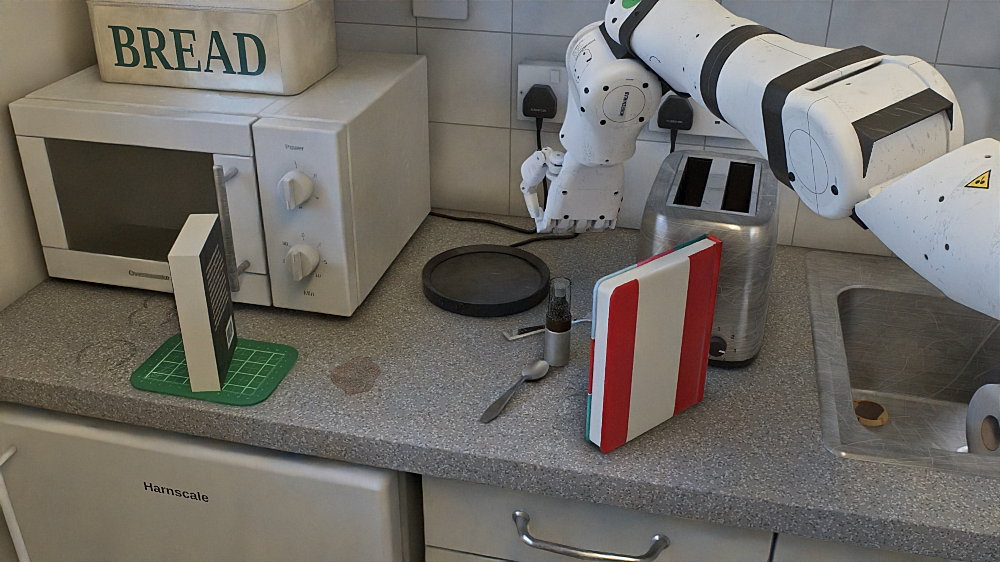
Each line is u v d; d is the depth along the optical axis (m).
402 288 1.317
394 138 1.298
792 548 1.003
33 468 1.183
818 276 1.353
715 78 0.731
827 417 1.049
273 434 1.052
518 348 1.181
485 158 1.501
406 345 1.185
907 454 0.993
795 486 0.951
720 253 0.988
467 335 1.208
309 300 1.219
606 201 0.995
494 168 1.505
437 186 1.545
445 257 1.365
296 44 1.189
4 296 1.259
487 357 1.162
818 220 1.416
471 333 1.212
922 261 0.538
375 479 1.057
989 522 0.903
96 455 1.142
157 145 1.164
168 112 1.157
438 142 1.507
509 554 1.106
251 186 1.159
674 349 0.997
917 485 0.952
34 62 1.260
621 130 0.892
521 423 1.043
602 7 1.346
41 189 1.241
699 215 1.081
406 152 1.357
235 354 1.158
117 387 1.098
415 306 1.273
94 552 1.234
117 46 1.234
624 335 0.930
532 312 1.261
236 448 1.101
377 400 1.080
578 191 0.979
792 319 1.249
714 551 1.030
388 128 1.269
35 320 1.232
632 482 0.962
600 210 1.004
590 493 0.982
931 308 1.319
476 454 0.995
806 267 1.377
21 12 1.223
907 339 1.346
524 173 1.016
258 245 1.198
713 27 0.759
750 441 1.017
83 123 1.175
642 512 1.028
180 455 1.105
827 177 0.605
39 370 1.128
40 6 1.257
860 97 0.593
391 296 1.297
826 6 1.272
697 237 1.072
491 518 1.086
